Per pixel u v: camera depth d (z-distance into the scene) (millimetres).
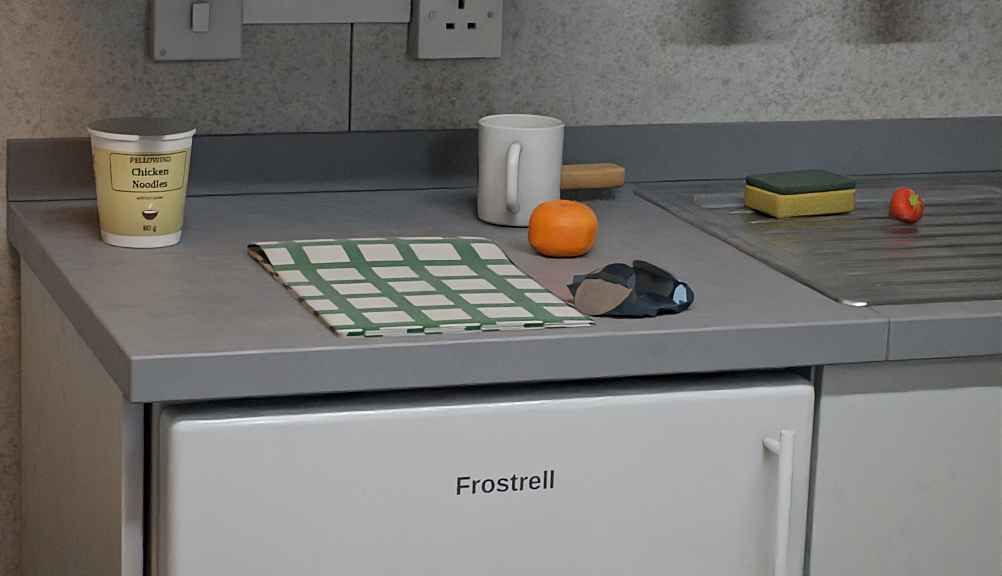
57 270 2361
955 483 2364
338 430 2151
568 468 2225
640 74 2807
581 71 2784
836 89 2884
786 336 2252
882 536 2353
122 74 2629
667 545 2272
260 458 2135
